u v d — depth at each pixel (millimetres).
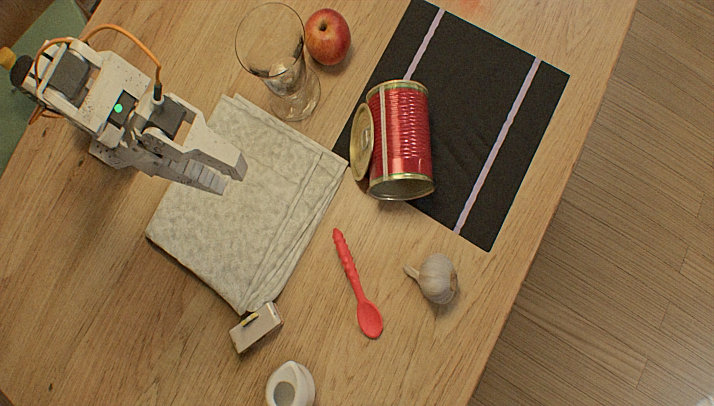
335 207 682
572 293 1272
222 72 753
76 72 388
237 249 671
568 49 686
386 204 673
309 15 754
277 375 587
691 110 1328
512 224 644
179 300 683
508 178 657
